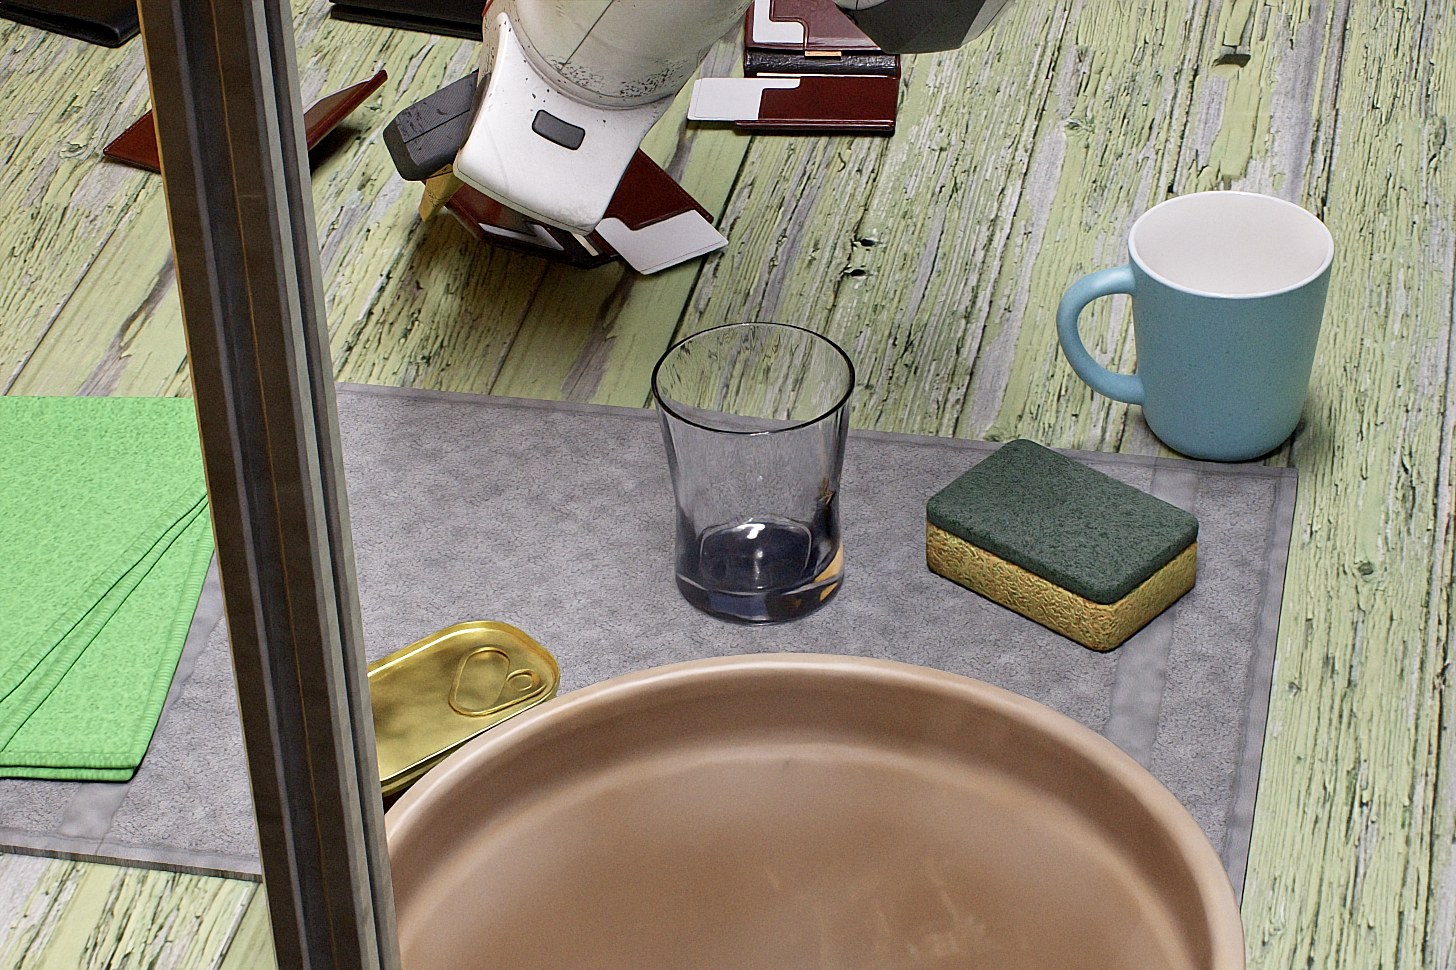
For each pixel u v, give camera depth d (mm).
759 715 1203
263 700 666
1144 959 1132
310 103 1761
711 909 1209
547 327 1609
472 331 1608
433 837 1150
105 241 1683
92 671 1394
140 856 1314
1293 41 1806
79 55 1836
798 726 1205
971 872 1192
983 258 1645
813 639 1408
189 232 607
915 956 1200
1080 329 1593
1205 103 1757
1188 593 1424
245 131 593
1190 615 1413
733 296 1625
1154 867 1136
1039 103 1763
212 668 1405
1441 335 1580
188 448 1520
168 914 1294
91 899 1302
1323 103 1753
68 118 1782
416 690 1260
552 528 1475
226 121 592
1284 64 1787
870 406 1548
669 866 1205
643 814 1201
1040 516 1415
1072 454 1506
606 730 1190
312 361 633
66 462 1499
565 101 1446
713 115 1748
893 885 1204
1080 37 1817
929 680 1186
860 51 1797
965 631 1409
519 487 1500
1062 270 1635
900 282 1631
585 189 1448
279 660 665
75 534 1457
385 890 708
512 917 1175
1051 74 1786
